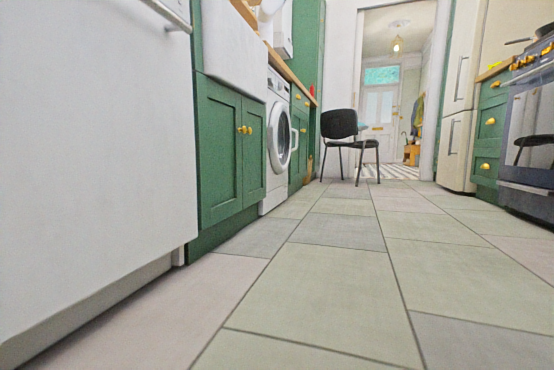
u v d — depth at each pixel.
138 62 0.656
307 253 1.073
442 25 3.357
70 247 0.521
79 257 0.538
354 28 3.603
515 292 0.828
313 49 3.258
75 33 0.521
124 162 0.623
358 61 3.678
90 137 0.548
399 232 1.367
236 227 1.324
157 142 0.719
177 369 0.524
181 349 0.573
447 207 1.969
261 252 1.080
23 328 0.462
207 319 0.665
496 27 2.248
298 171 2.485
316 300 0.747
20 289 0.454
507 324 0.680
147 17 0.683
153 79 0.702
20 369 0.540
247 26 1.150
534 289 0.850
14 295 0.447
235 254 1.059
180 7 0.794
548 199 1.408
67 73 0.507
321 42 3.417
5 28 0.427
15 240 0.444
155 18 0.708
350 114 2.945
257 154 1.445
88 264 0.556
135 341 0.599
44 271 0.484
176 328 0.636
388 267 0.963
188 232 0.865
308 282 0.843
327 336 0.610
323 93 3.789
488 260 1.052
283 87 1.911
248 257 1.030
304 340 0.596
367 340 0.602
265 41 1.422
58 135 0.494
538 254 1.127
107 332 0.631
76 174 0.525
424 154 3.543
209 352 0.563
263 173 1.522
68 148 0.510
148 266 0.831
